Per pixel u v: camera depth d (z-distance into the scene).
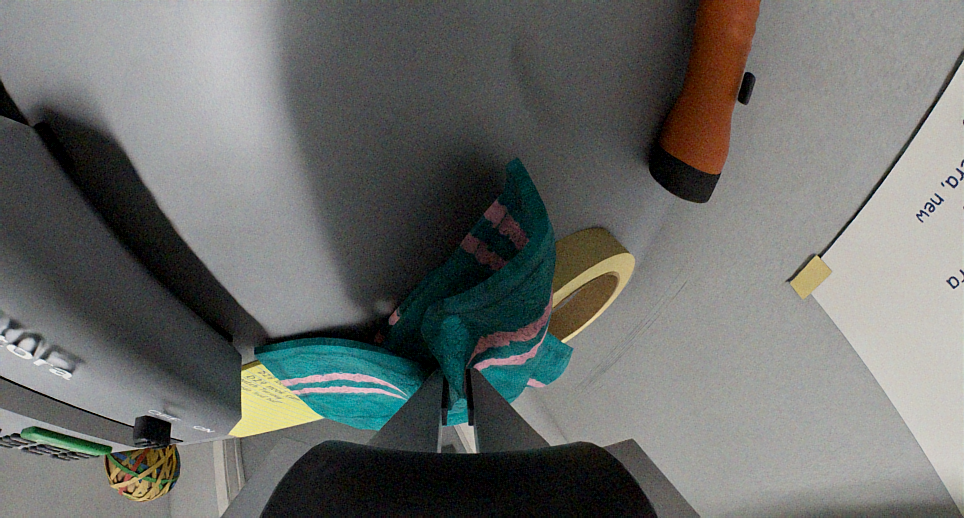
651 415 0.280
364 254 0.086
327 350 0.096
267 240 0.062
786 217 0.098
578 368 0.452
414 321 0.110
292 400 0.123
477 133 0.076
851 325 0.053
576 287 0.133
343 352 0.098
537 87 0.072
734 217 0.142
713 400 0.180
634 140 0.111
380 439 0.062
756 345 0.134
